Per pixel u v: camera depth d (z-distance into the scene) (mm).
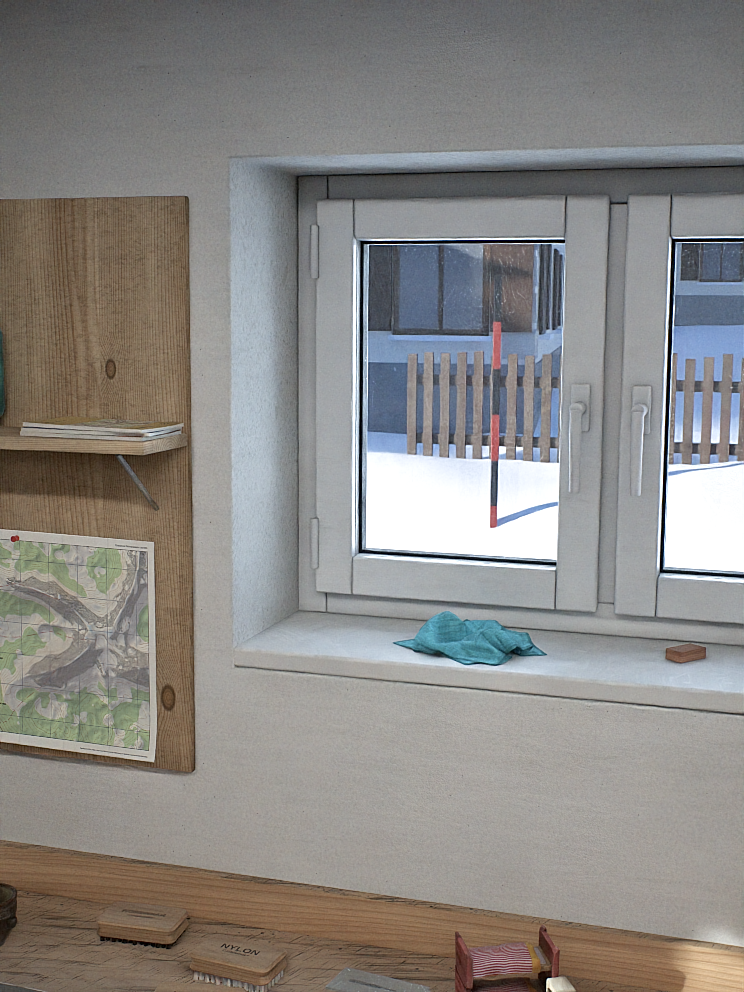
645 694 1804
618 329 2000
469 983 1724
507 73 1749
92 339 1963
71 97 1940
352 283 2094
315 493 2180
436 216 2038
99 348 1961
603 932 1838
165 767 2019
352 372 2114
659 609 2014
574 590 2049
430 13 1769
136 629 2000
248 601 2023
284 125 1849
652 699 1802
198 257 1913
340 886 1975
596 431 2008
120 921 1944
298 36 1827
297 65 1832
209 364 1929
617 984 1839
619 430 2019
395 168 2001
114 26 1906
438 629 1989
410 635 2059
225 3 1852
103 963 1887
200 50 1872
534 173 2008
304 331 2150
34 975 1852
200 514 1965
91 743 2047
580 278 1985
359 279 2121
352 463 2135
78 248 1950
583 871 1859
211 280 1911
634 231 1953
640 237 1952
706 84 1677
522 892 1890
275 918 1986
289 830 1988
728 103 1672
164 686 2002
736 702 1768
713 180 1932
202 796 2025
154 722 2014
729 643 2011
